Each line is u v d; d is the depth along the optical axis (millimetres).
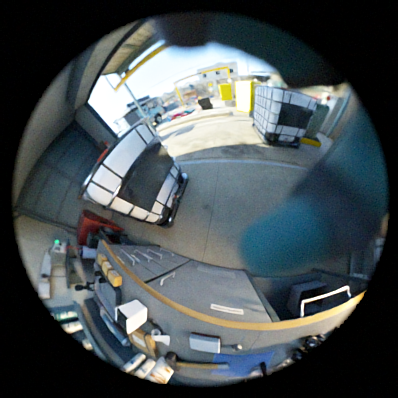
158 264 592
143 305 197
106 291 241
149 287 271
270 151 1414
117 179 531
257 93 1026
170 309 185
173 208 1301
